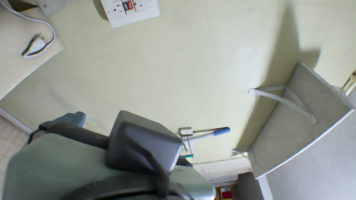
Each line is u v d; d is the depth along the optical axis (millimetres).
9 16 146
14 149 552
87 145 52
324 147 641
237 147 885
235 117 591
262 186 1419
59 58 321
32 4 201
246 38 317
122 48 325
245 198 2294
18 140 591
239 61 371
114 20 240
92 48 315
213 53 351
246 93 475
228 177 2107
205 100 494
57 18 240
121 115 59
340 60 353
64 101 461
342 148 509
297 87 388
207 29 301
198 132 676
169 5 256
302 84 362
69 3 216
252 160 859
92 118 554
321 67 382
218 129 665
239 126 657
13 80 165
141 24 284
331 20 253
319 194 638
